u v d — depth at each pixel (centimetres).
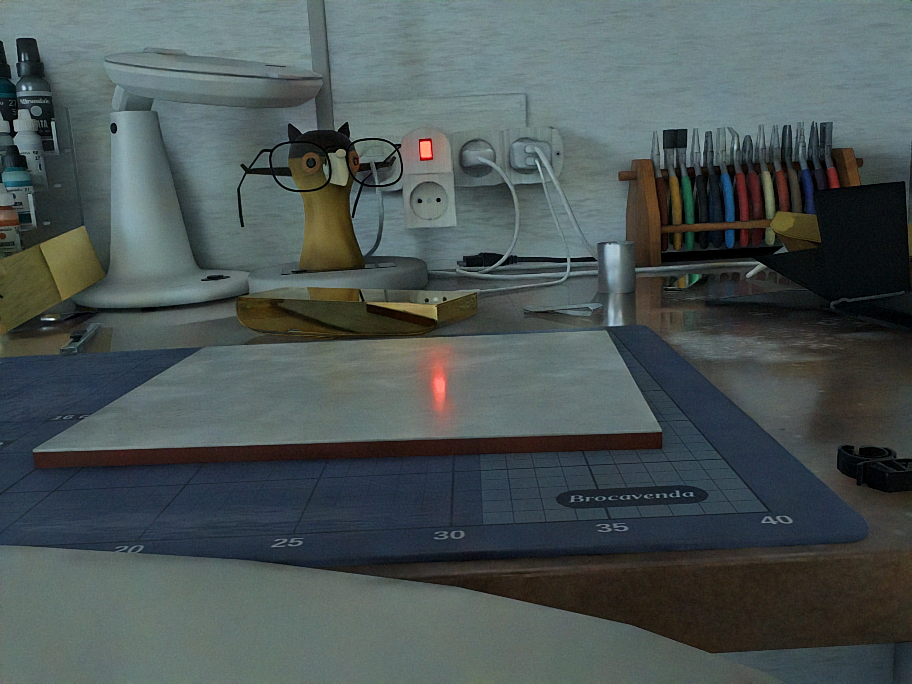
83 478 33.4
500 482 30.5
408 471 32.2
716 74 95.2
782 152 89.7
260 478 32.3
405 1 93.2
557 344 49.2
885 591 24.9
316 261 79.9
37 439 38.9
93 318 75.7
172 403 40.8
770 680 9.9
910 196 89.8
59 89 94.5
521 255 98.9
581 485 29.8
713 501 27.8
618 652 8.5
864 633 25.1
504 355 47.1
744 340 52.6
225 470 33.4
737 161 88.9
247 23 93.4
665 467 31.1
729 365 46.7
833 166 88.8
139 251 84.4
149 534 27.7
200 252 98.2
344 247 80.5
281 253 98.4
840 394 40.1
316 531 27.2
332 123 86.5
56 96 94.6
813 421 36.4
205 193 96.9
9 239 79.7
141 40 93.6
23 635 6.4
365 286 75.5
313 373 45.3
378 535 26.7
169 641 6.6
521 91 95.3
